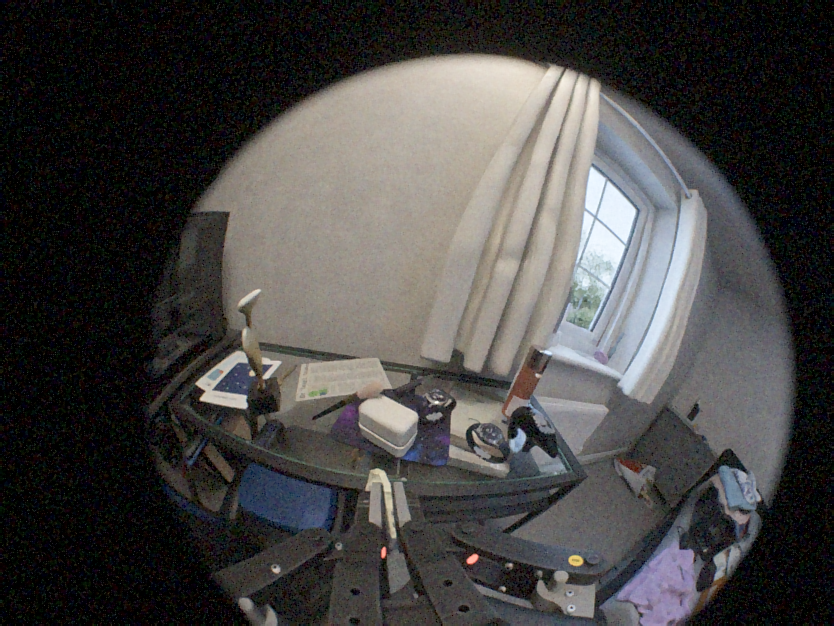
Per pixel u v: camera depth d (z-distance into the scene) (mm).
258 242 245
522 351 500
